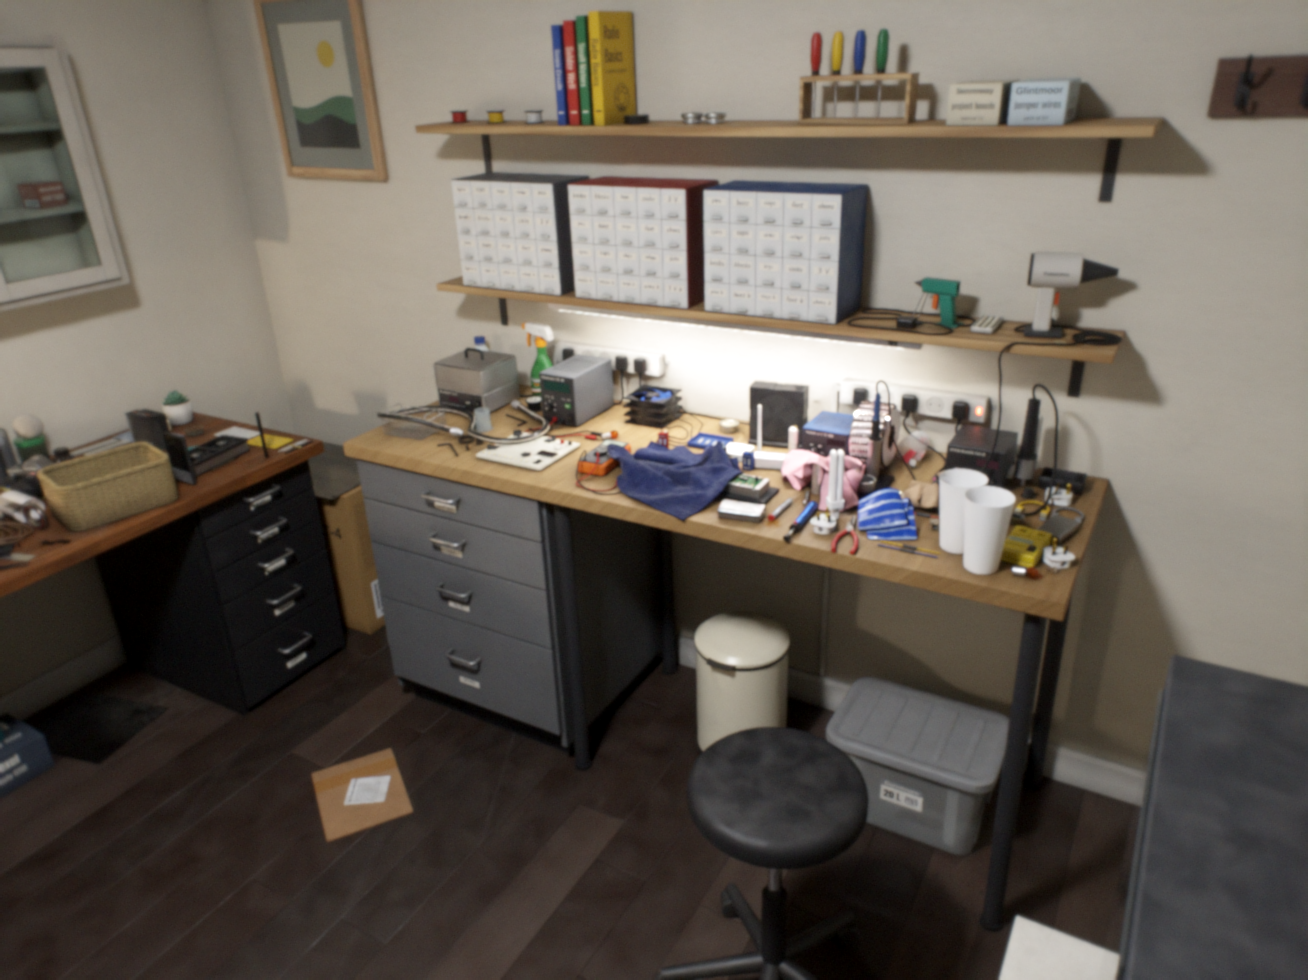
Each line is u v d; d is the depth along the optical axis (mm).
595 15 2189
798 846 1606
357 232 3053
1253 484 2023
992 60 1969
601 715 2781
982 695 2541
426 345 3089
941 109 2051
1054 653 2307
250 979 2059
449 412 2729
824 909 2161
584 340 2761
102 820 2510
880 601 2589
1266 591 2091
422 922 2171
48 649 2953
